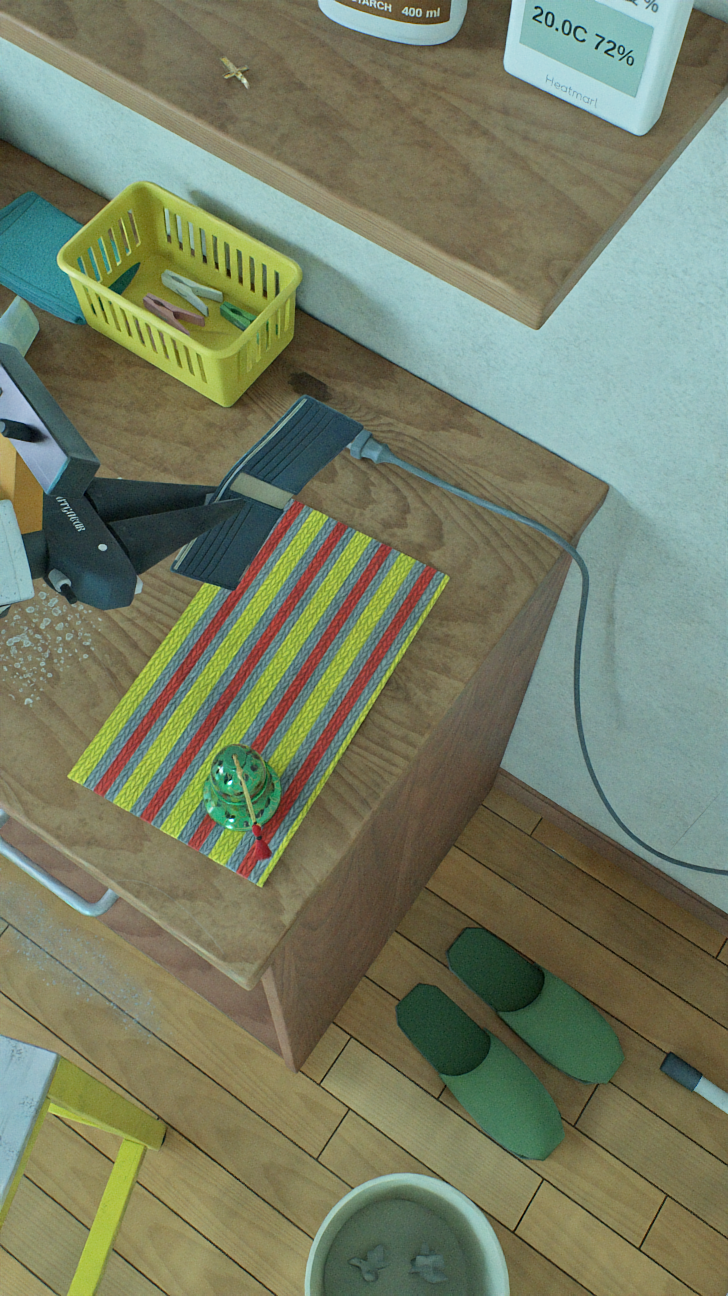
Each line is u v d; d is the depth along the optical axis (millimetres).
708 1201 1566
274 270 1091
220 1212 1551
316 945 1132
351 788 956
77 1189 1560
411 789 1110
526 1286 1521
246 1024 1560
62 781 954
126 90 671
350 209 634
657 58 609
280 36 683
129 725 971
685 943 1706
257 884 919
